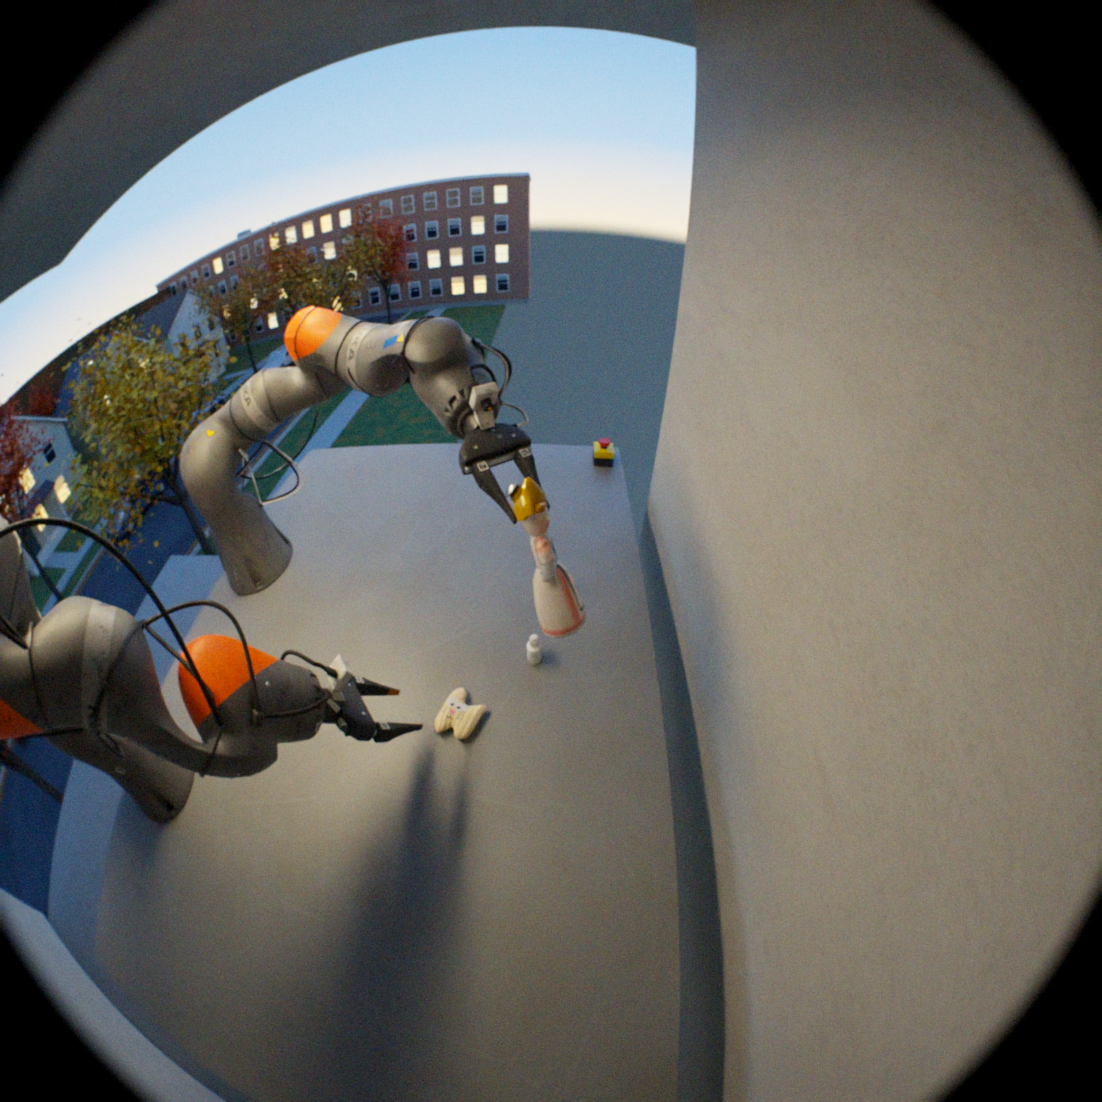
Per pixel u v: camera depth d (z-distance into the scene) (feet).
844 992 0.640
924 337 0.734
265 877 1.569
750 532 2.104
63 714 0.523
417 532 3.696
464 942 1.516
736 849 1.887
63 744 0.882
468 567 3.391
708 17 1.020
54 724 0.490
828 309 1.203
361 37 1.739
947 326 0.622
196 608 6.539
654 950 1.468
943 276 0.570
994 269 0.360
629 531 3.721
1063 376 0.236
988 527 0.588
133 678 0.790
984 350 0.502
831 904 0.966
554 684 2.651
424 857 1.839
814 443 1.457
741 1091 0.760
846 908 0.873
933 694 0.767
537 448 4.735
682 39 2.031
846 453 1.245
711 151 1.813
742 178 1.568
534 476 1.810
